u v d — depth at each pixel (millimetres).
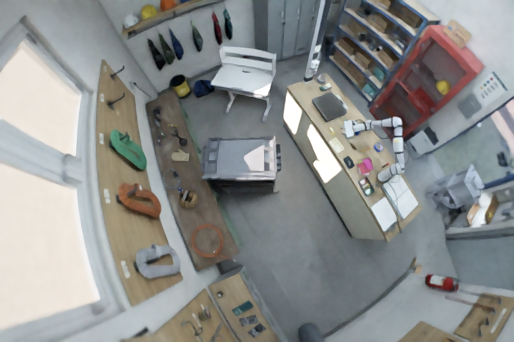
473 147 2847
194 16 2291
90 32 1114
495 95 1220
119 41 1866
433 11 1476
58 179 595
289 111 2420
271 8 2272
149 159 1774
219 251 1595
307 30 2946
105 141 1057
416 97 2173
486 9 844
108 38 1522
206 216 1735
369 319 1646
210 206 1773
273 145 1759
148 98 2509
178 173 1897
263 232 2365
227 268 2181
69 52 792
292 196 2545
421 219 2354
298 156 2764
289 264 2205
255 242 2316
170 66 2853
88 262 575
